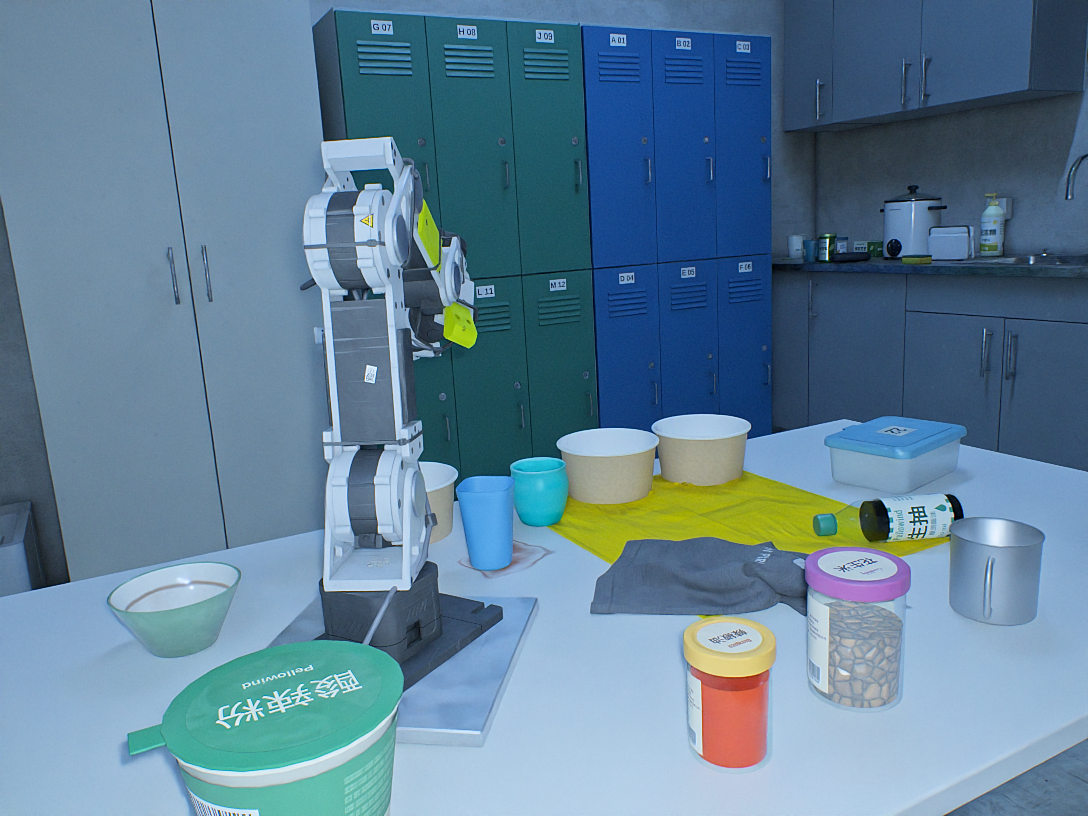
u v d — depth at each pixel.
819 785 0.592
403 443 0.746
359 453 0.761
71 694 0.774
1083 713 0.658
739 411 3.731
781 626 0.823
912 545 0.997
